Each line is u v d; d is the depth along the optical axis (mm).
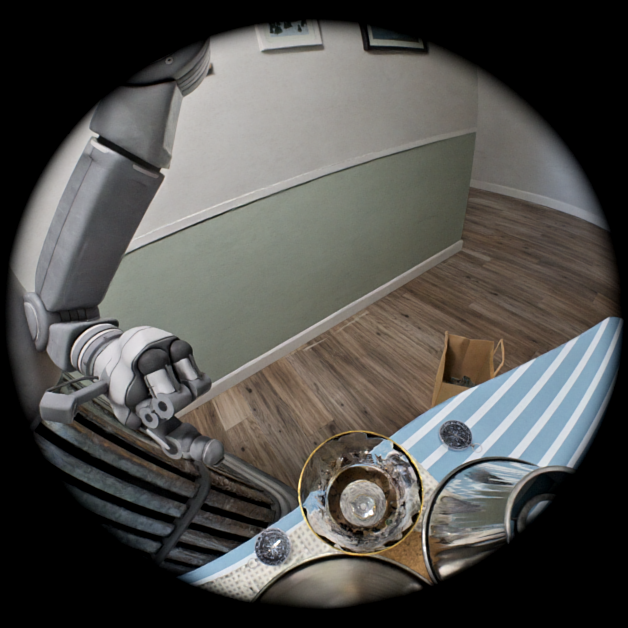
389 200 1439
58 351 229
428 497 290
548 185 2395
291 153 1020
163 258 968
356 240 1463
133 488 389
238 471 944
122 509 370
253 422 1322
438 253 1991
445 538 228
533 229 2212
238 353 1424
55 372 264
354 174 1230
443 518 247
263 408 1373
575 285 1617
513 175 2656
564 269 1754
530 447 305
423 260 1934
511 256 1969
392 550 253
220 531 615
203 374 254
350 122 1075
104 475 344
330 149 1098
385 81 1045
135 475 398
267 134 933
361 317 1751
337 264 1479
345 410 1290
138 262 925
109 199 206
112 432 370
